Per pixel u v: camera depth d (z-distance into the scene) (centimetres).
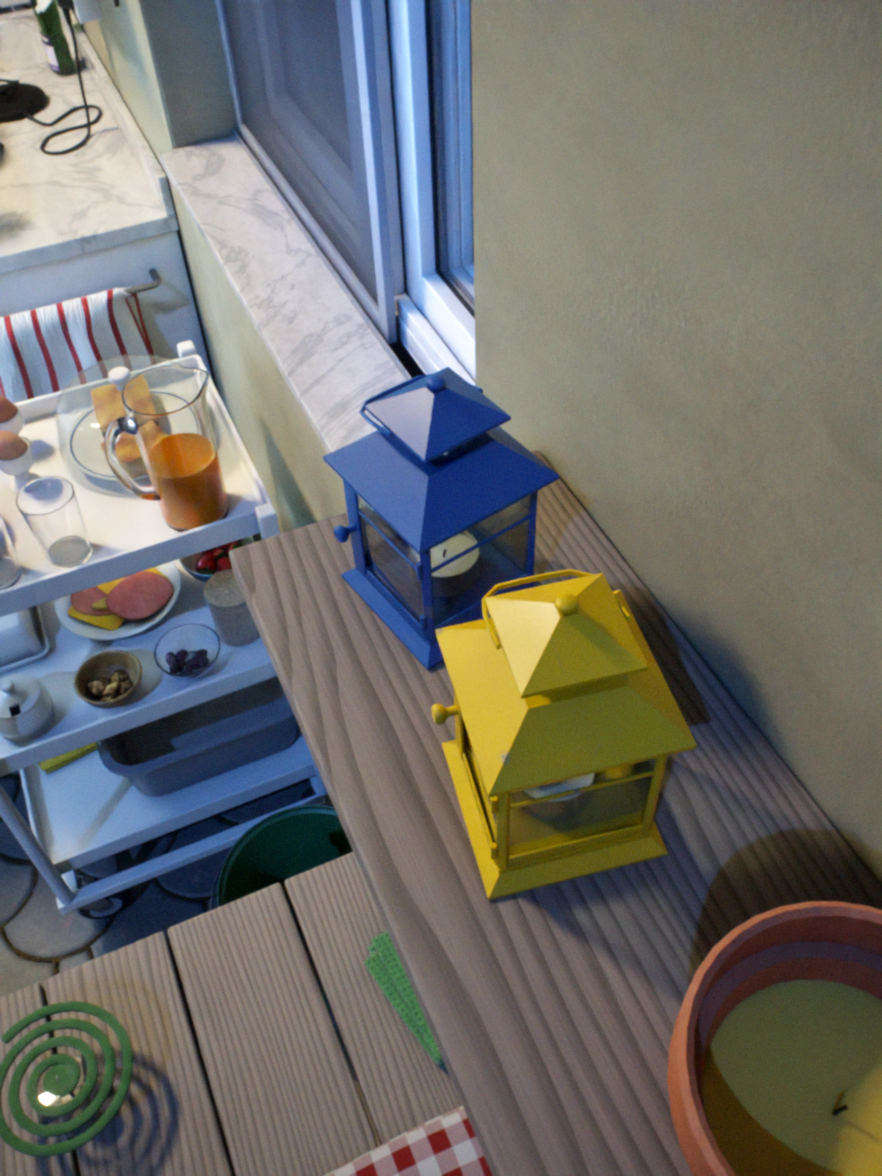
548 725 38.9
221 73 157.6
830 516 40.0
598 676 37.7
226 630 160.6
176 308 194.2
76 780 182.9
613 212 47.4
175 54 153.1
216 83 158.3
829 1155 32.8
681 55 39.2
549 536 59.3
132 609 165.3
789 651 45.9
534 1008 41.9
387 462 48.9
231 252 141.4
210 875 192.0
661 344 47.3
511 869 44.8
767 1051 34.8
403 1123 83.6
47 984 92.0
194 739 187.5
